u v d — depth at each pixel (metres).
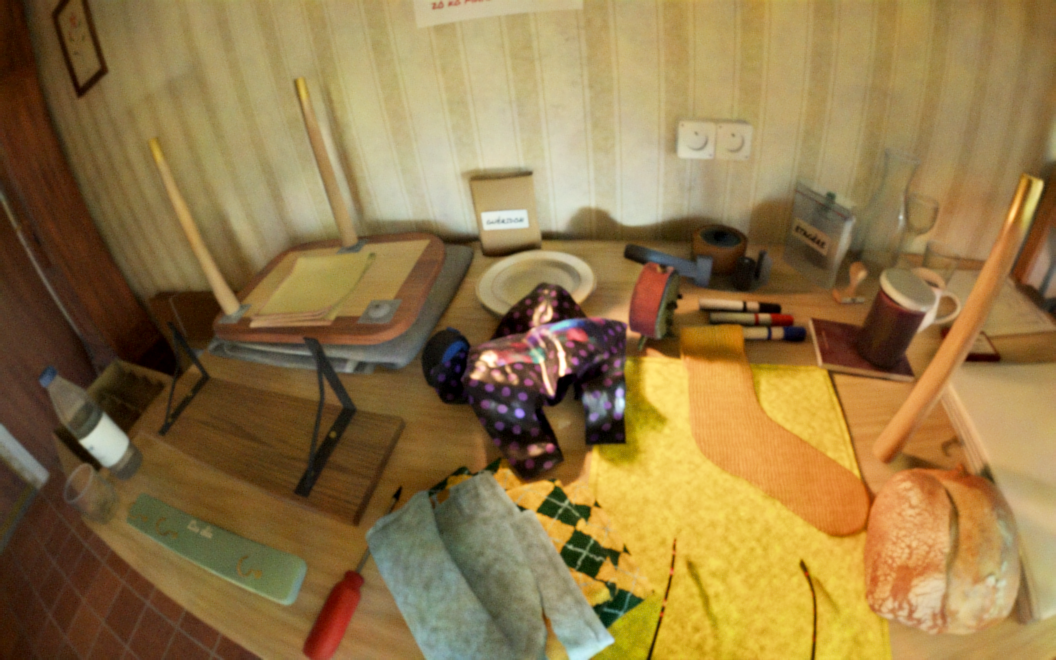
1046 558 0.170
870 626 0.232
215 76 0.712
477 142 0.758
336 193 0.715
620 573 0.324
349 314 0.609
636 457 0.431
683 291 0.661
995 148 0.490
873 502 0.330
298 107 0.752
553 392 0.464
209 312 1.146
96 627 0.708
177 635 0.782
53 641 0.583
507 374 0.468
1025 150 0.457
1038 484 0.234
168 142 0.840
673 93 0.636
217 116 0.780
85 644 0.637
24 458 1.083
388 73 0.690
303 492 0.410
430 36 0.637
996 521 0.188
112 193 0.992
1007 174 0.507
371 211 0.896
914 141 0.557
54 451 1.307
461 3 0.591
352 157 0.815
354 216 0.911
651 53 0.601
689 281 0.677
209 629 0.824
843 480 0.353
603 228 0.830
